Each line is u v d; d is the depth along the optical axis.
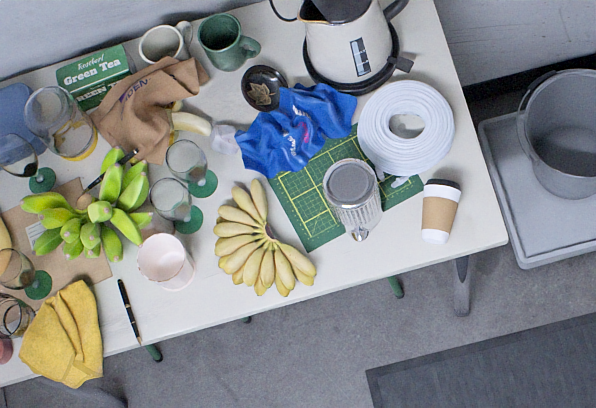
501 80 2.468
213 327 2.425
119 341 1.662
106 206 1.573
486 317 2.425
